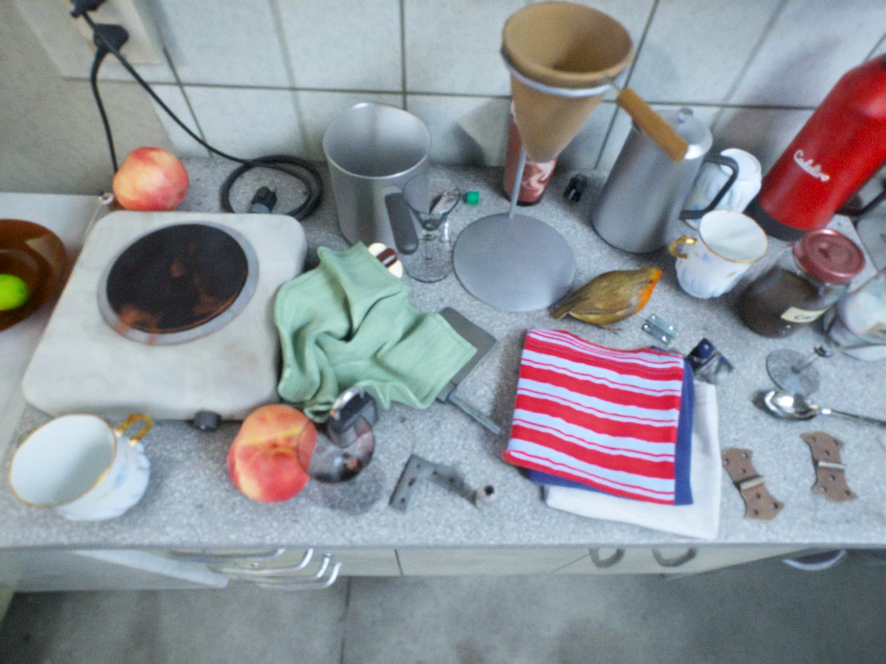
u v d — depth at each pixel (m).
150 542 0.518
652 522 0.539
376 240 0.691
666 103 0.725
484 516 0.546
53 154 0.794
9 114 0.736
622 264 0.728
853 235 0.778
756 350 0.666
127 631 1.231
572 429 0.568
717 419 0.596
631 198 0.677
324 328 0.581
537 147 0.522
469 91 0.707
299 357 0.586
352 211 0.656
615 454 0.560
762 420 0.617
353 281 0.611
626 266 0.727
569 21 0.489
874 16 0.629
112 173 0.826
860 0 0.613
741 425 0.612
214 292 0.590
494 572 1.147
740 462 0.586
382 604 1.284
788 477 0.582
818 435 0.607
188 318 0.571
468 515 0.546
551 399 0.580
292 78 0.689
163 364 0.554
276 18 0.622
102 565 0.833
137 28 0.595
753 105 0.729
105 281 0.597
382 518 0.540
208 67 0.675
